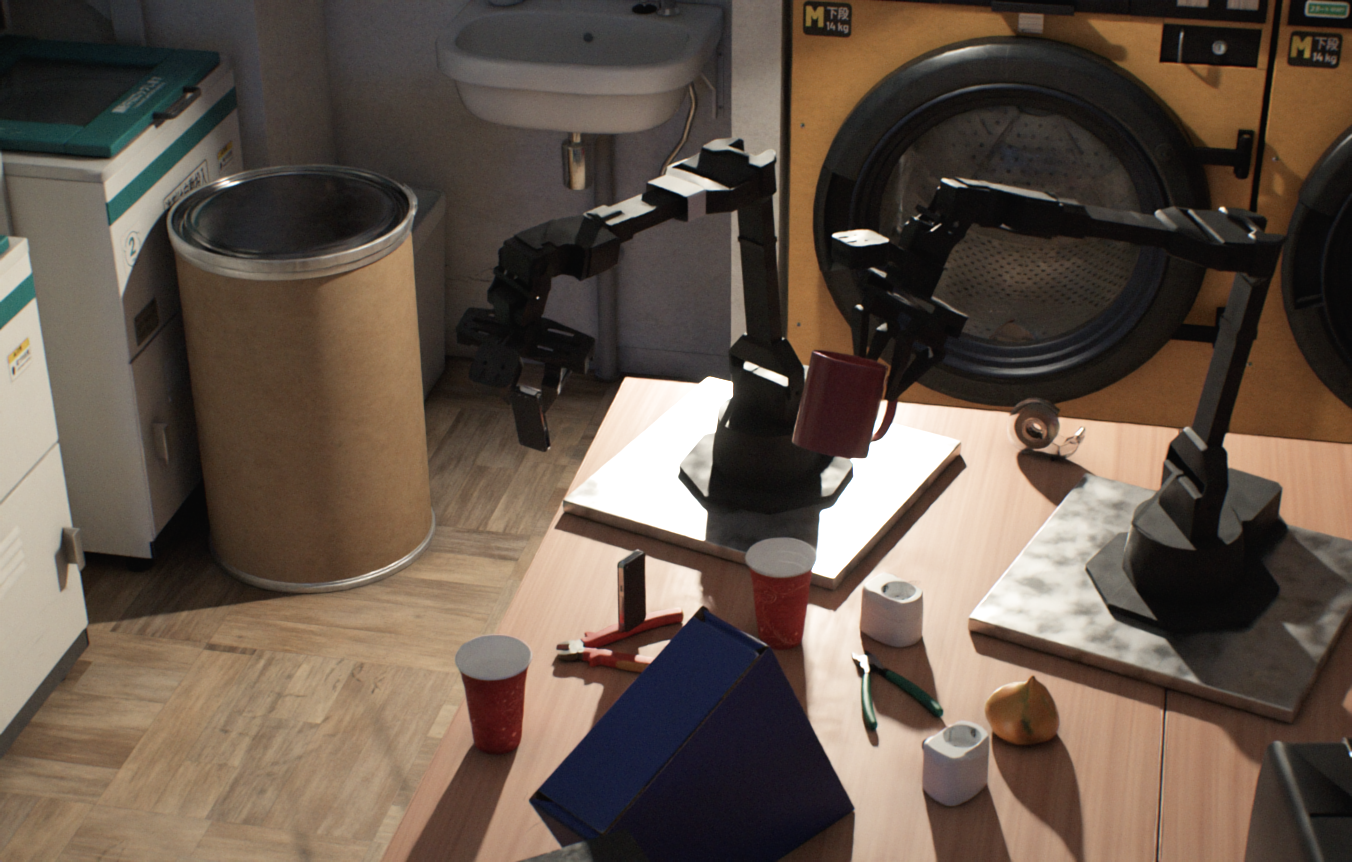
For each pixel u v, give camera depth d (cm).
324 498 401.7
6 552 354.8
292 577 409.3
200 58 414.5
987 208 232.5
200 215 395.2
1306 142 394.2
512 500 438.3
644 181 462.3
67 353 394.1
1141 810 231.2
